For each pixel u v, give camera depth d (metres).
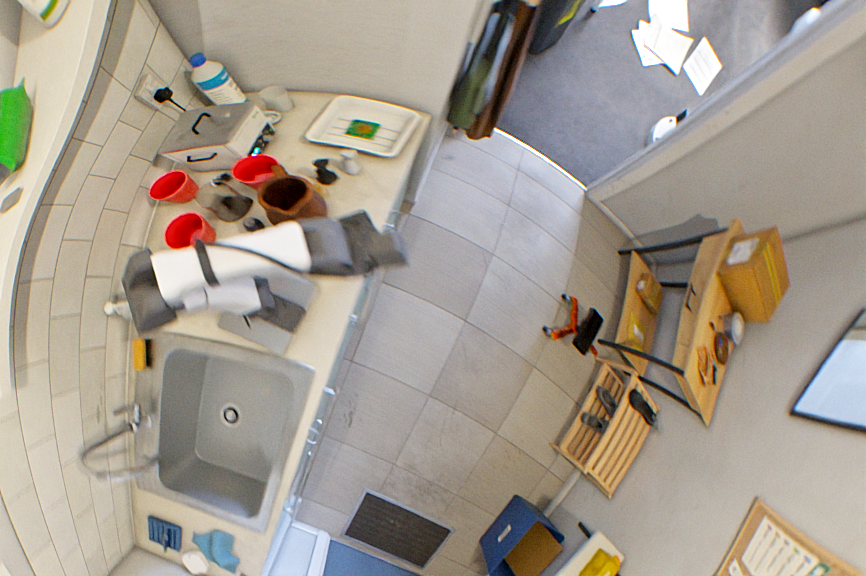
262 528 1.008
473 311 0.946
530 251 0.557
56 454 0.611
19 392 0.412
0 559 0.533
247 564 1.148
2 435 0.419
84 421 0.661
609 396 0.781
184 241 0.435
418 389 1.299
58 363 0.475
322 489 1.842
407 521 1.826
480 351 1.067
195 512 1.038
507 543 1.427
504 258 0.672
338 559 1.936
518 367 1.039
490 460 1.413
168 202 0.352
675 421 0.383
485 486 1.521
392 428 1.476
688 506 0.381
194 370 0.854
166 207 0.365
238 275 0.257
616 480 0.868
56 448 0.602
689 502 0.372
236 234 0.432
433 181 0.458
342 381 1.380
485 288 0.839
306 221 0.202
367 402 1.420
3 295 0.158
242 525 1.020
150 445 0.888
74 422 0.625
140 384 0.748
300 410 0.715
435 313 1.020
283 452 0.808
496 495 1.531
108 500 0.932
